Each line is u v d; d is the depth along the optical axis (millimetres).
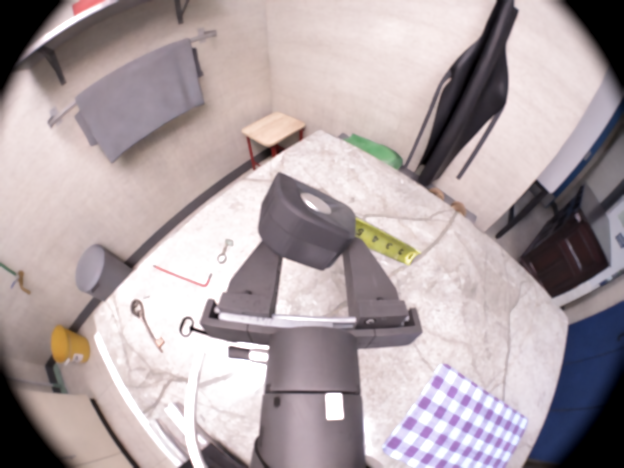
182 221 1416
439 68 602
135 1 271
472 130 680
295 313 430
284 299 445
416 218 572
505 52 350
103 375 750
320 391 86
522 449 174
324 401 79
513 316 411
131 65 470
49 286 586
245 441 275
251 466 62
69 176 553
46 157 394
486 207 855
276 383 91
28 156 298
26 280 417
